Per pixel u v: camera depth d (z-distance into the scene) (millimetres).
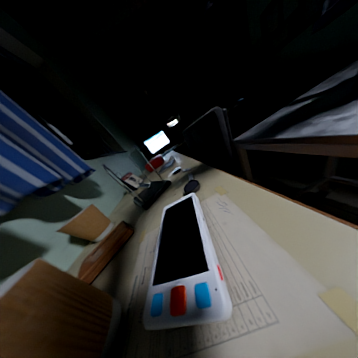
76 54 1345
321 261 64
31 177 215
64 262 274
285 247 78
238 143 342
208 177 237
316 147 163
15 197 207
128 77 2607
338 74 297
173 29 1259
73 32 1261
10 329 51
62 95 908
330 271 59
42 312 62
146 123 5497
